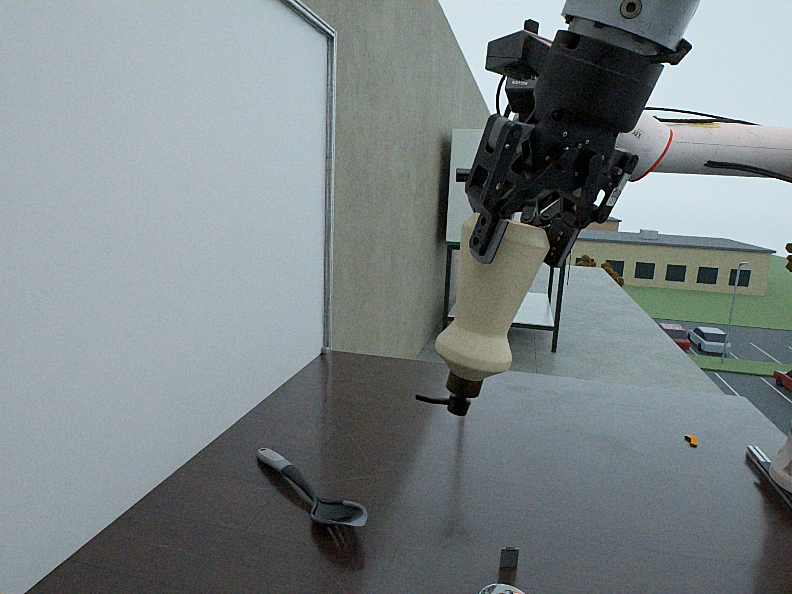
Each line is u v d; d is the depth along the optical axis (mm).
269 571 695
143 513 802
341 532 782
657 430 1165
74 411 690
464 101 5740
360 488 899
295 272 1361
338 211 2148
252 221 1117
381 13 2474
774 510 873
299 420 1145
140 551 719
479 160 358
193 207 909
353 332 2500
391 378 1418
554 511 854
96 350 720
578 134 362
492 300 417
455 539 777
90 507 731
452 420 1178
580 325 5535
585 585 692
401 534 783
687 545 779
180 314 900
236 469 939
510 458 1020
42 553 655
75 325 680
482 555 744
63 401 671
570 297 6990
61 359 663
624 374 4078
